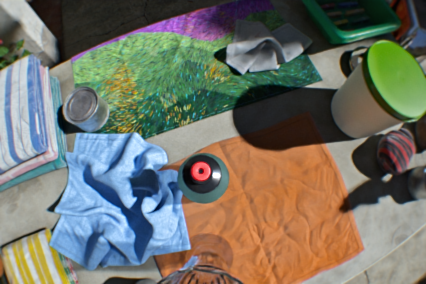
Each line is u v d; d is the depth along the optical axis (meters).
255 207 0.407
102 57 0.485
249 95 0.453
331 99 0.450
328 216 0.398
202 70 0.468
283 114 0.445
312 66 0.466
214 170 0.292
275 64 0.452
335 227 0.393
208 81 0.462
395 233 0.382
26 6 1.022
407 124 0.434
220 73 0.465
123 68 0.475
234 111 0.448
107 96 0.461
